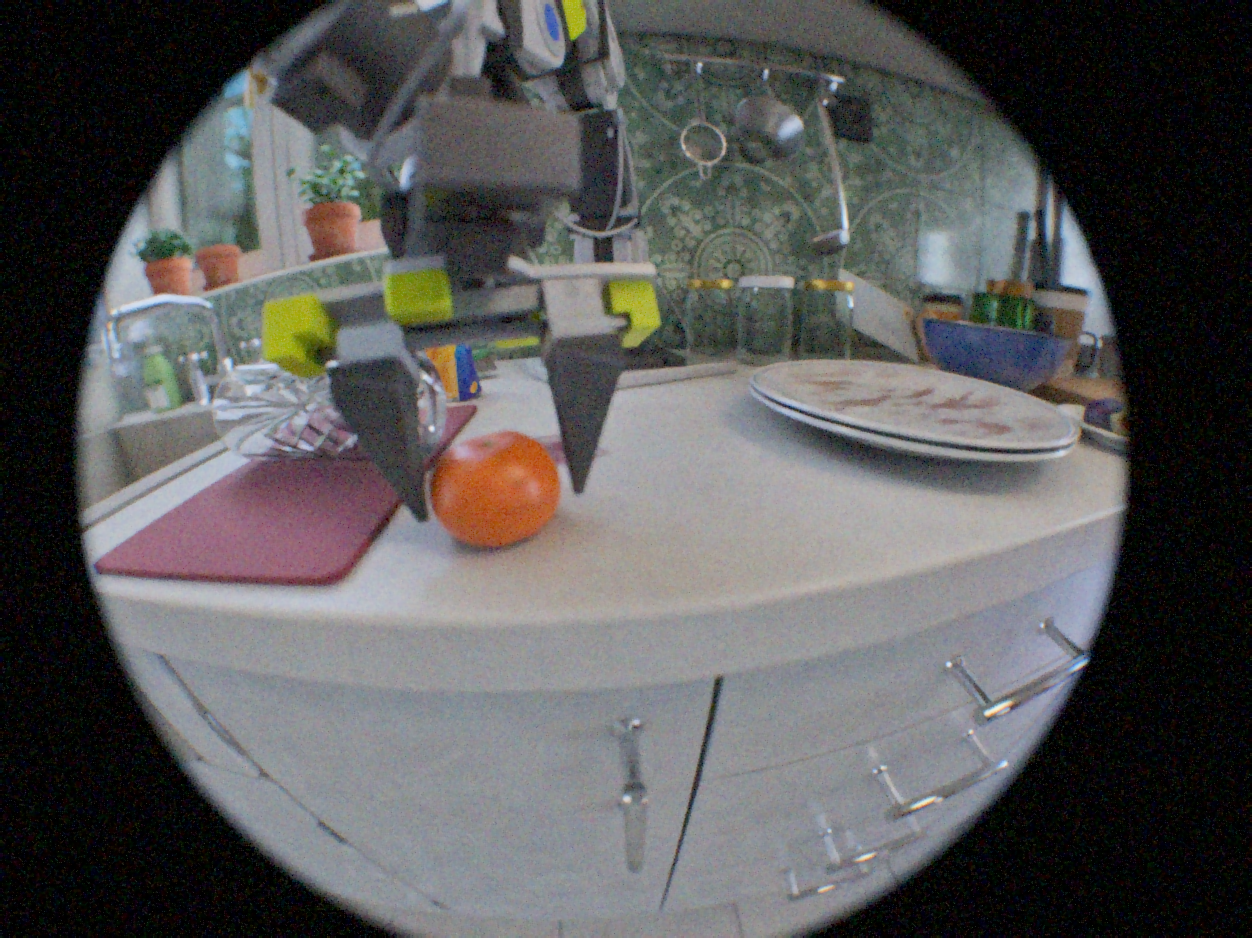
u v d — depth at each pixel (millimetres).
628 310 169
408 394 140
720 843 256
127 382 605
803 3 355
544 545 145
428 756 174
